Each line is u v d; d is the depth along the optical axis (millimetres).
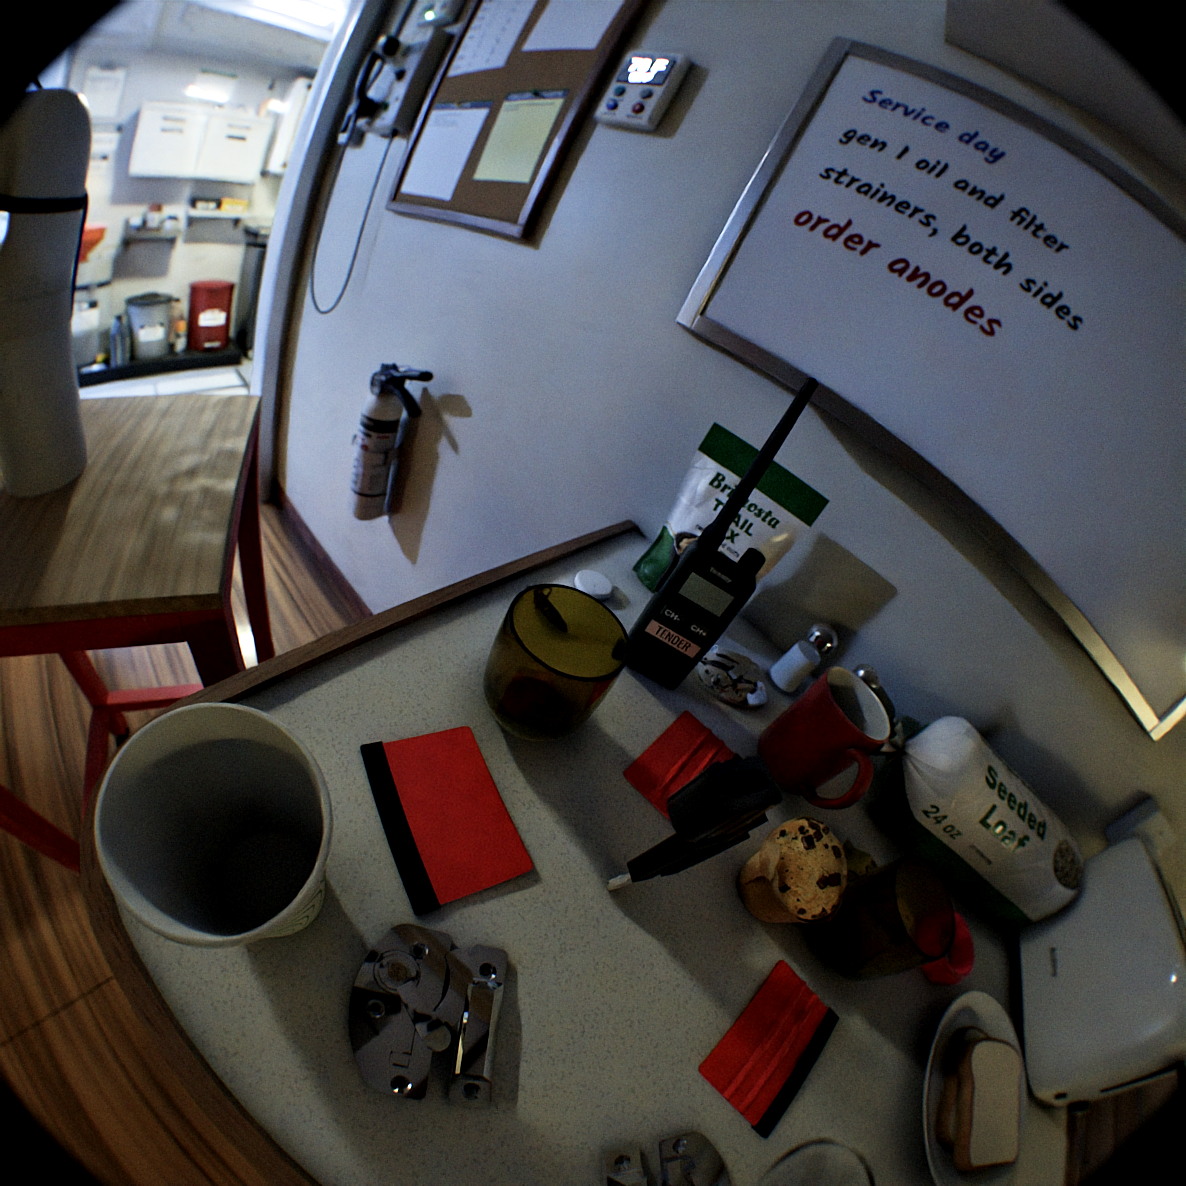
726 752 348
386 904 174
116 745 585
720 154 336
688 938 219
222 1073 77
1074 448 249
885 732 304
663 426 513
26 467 166
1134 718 259
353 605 1170
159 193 1074
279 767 134
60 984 223
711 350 446
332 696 245
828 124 252
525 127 418
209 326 1698
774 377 419
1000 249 222
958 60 137
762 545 410
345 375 871
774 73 251
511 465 670
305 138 598
